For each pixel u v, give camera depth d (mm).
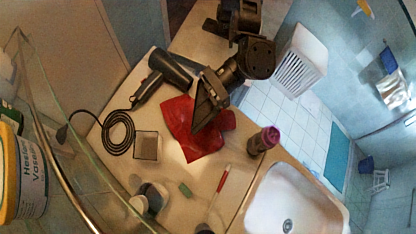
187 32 653
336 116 1578
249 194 489
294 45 1082
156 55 526
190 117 490
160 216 449
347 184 1329
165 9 1006
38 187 66
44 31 196
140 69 595
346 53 1011
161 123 538
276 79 1523
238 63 281
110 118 523
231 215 466
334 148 1454
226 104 331
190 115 487
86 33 320
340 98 1376
